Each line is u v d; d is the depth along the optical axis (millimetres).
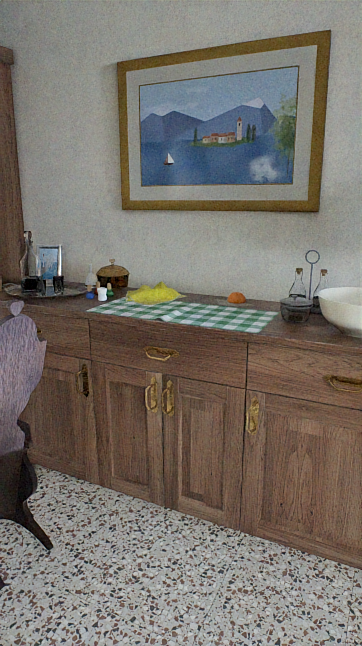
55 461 1848
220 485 1514
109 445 1689
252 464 1429
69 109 1914
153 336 1476
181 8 1602
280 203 1596
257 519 1473
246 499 1472
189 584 1448
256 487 1443
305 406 1301
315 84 1452
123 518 1756
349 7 1375
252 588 1431
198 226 1785
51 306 1640
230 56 1548
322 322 1417
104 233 1991
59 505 1830
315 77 1447
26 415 1859
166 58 1646
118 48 1747
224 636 1269
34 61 1933
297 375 1288
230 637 1266
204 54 1581
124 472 1692
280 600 1385
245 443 1421
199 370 1430
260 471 1423
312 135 1495
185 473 1566
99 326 1567
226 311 1555
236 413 1409
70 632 1281
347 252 1560
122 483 1707
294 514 1407
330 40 1409
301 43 1438
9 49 1941
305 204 1558
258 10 1492
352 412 1243
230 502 1504
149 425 1577
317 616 1328
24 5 1886
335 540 1372
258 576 1478
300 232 1615
